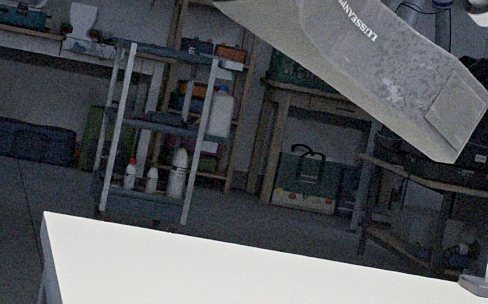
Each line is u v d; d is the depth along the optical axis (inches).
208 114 234.19
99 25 339.09
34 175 293.84
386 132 268.07
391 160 255.40
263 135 345.63
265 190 328.16
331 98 328.91
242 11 15.65
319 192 330.42
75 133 320.68
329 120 353.35
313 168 329.68
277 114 327.92
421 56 15.83
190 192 234.05
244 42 344.59
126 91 229.84
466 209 270.11
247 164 350.61
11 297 169.58
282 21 15.23
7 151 316.78
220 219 283.66
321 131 353.30
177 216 234.21
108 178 231.05
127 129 320.02
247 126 349.40
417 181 235.11
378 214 334.36
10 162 308.32
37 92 338.19
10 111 337.50
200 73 345.40
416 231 335.83
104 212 233.88
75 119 340.80
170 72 328.43
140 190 243.89
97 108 318.51
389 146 256.83
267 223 292.73
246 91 332.55
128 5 339.86
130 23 340.50
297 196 329.73
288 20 15.11
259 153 346.00
